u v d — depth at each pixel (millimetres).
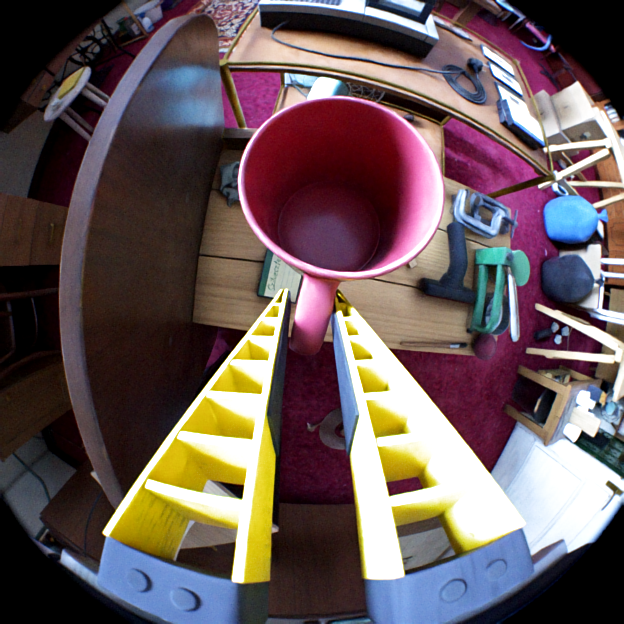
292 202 172
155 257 209
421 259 450
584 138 561
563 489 596
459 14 299
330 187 171
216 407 58
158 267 222
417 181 100
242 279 428
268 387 60
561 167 1009
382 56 245
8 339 448
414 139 83
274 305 107
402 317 463
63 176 765
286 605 395
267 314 100
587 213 678
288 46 233
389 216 150
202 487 51
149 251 191
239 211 411
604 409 667
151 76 84
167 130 149
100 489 633
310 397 1056
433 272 456
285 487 1126
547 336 1115
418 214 104
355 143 113
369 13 168
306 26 214
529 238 1051
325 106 82
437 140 742
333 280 98
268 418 53
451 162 958
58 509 354
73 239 88
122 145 96
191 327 432
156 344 239
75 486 548
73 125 503
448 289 421
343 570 588
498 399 1175
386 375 72
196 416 52
